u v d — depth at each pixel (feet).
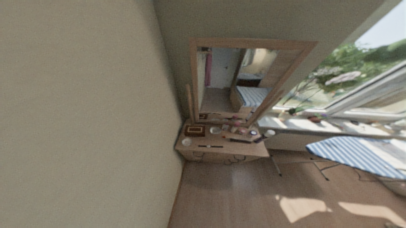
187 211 3.116
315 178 3.967
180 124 2.811
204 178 3.861
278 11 1.072
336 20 1.095
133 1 0.853
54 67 0.475
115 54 0.756
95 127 0.681
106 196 0.825
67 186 0.574
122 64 0.823
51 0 0.444
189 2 1.068
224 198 3.394
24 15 0.387
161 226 2.270
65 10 0.487
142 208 1.390
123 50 0.816
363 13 1.037
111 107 0.775
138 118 1.090
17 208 0.423
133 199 1.173
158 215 2.009
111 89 0.758
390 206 3.343
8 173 0.394
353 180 3.946
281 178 3.934
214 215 3.061
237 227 2.879
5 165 0.386
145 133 1.248
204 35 1.308
